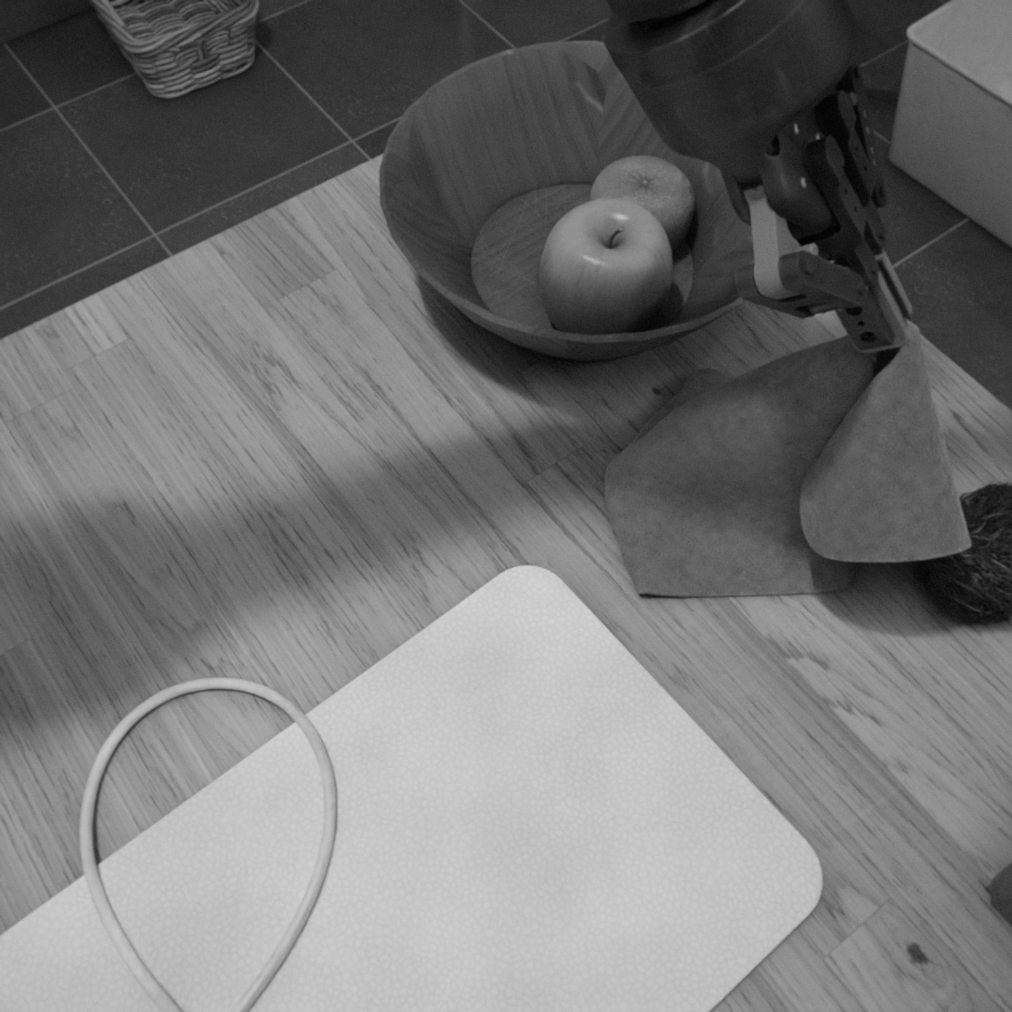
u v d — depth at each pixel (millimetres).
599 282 584
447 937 470
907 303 454
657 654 543
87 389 622
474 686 529
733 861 488
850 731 524
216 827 493
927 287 1838
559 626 546
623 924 474
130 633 545
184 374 628
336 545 572
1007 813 505
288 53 2127
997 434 614
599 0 2224
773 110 356
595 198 646
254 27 2035
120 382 625
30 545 570
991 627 553
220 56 2037
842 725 525
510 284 657
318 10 2196
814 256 382
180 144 1992
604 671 534
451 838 492
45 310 1788
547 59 668
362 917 474
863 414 470
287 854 487
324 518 580
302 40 2147
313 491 589
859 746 520
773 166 370
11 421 610
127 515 580
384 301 658
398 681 530
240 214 1904
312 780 504
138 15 2162
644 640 547
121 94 2059
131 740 517
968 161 1838
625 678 532
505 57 660
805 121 391
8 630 545
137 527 576
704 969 465
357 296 660
